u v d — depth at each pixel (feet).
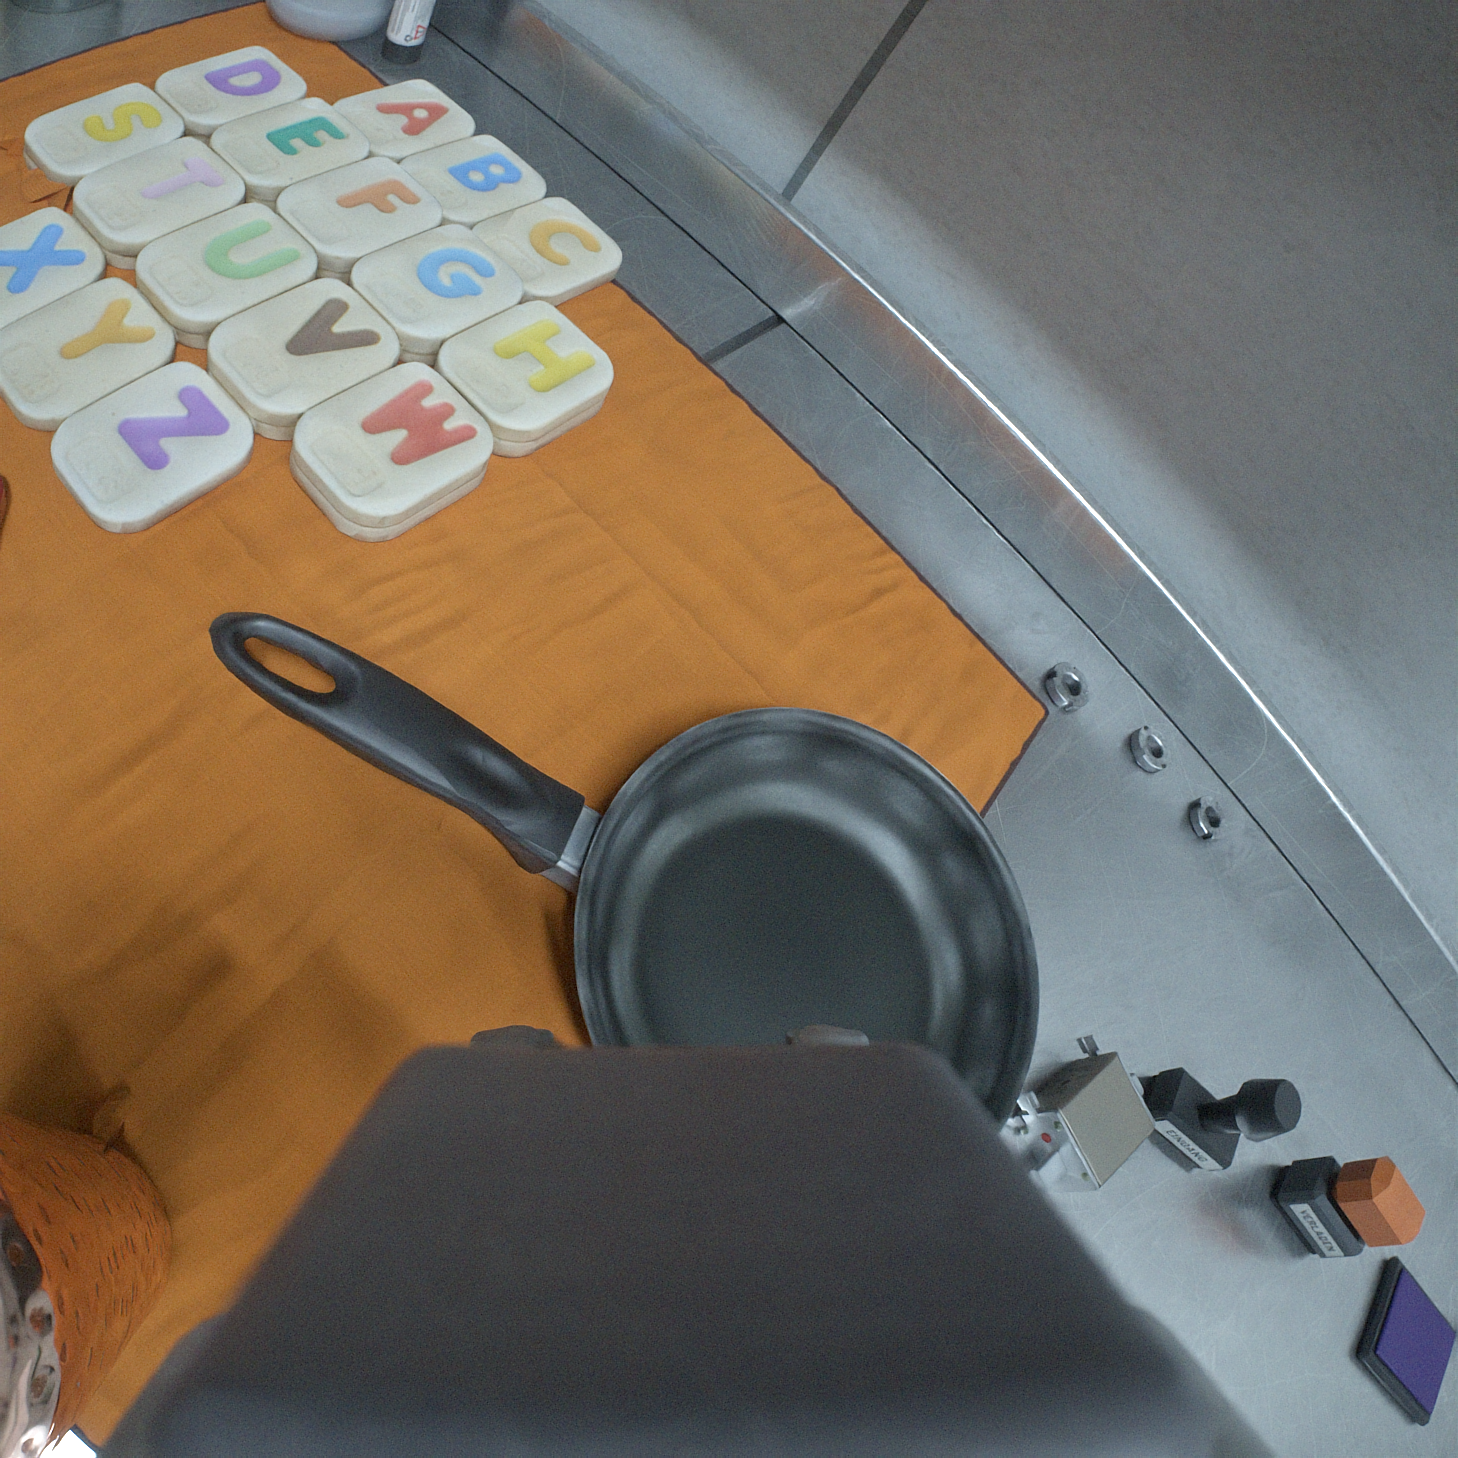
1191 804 1.851
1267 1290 1.496
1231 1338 1.422
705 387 1.694
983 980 1.394
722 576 1.541
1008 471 1.795
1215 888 1.803
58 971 0.925
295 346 1.289
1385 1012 1.940
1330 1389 1.476
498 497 1.416
